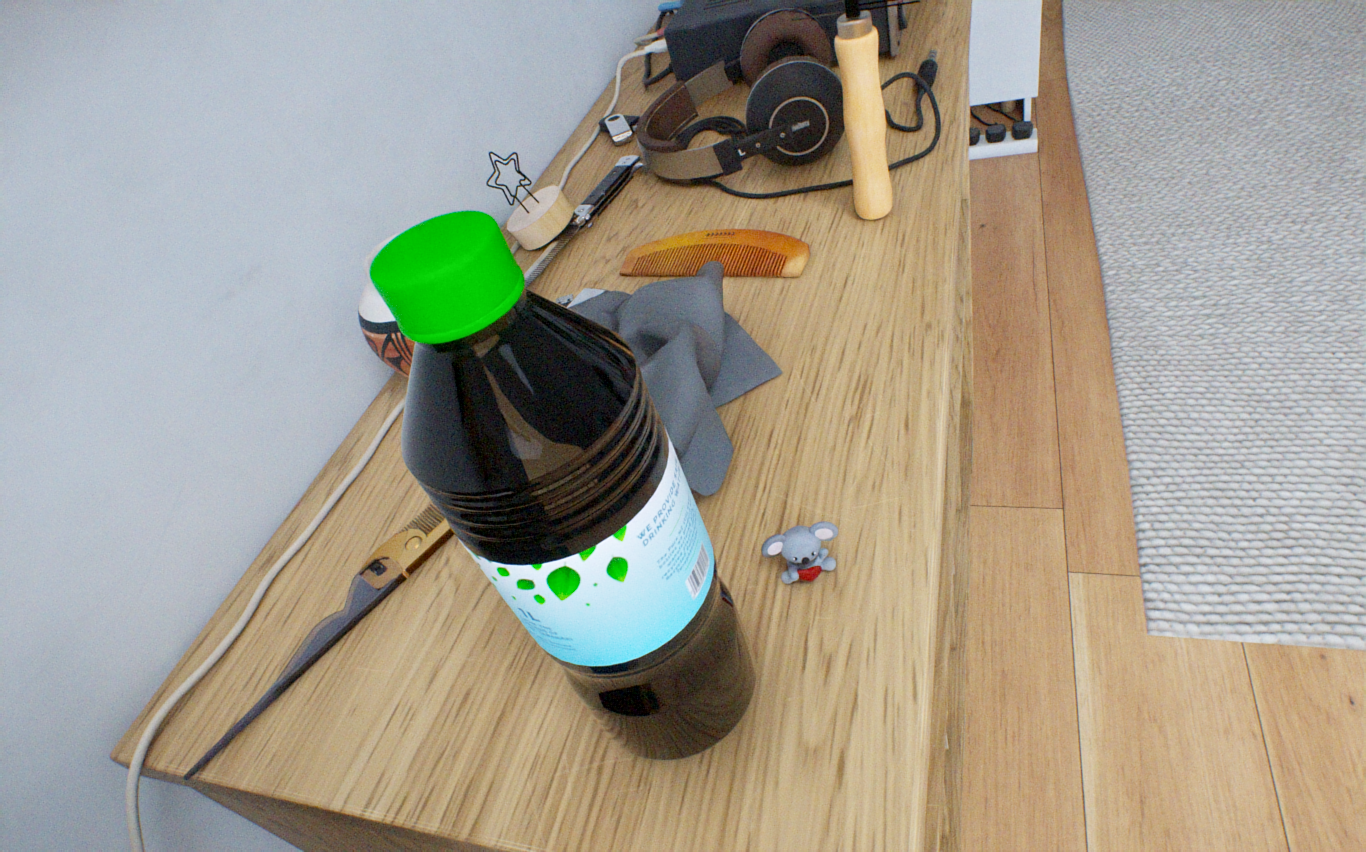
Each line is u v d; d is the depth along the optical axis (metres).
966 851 0.935
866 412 0.384
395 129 0.538
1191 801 0.911
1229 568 1.084
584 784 0.288
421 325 0.166
